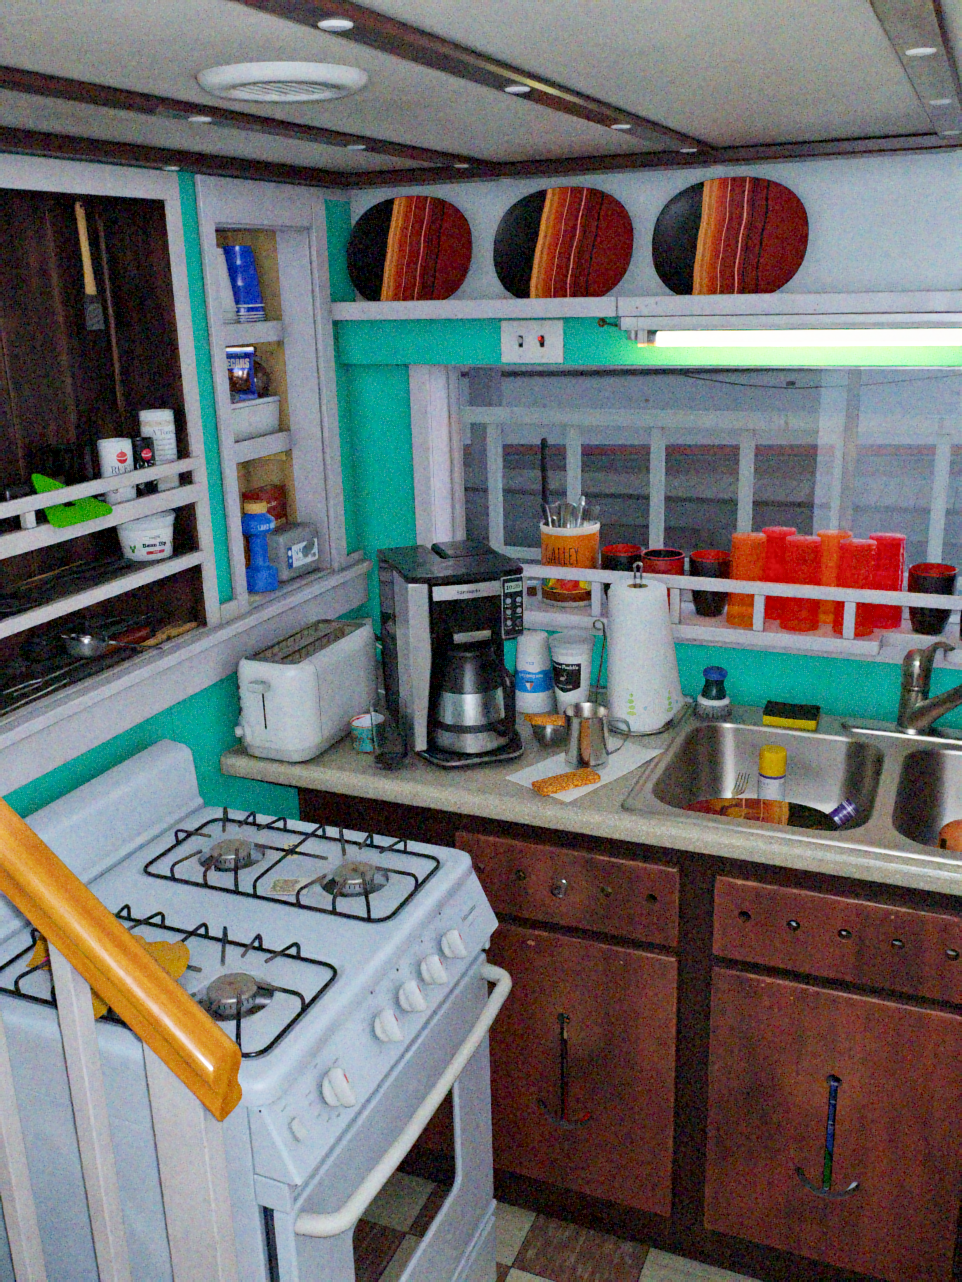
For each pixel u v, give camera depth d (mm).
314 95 1290
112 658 1945
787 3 961
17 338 1867
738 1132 2038
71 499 1796
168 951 1535
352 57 1140
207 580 2139
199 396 2084
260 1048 1387
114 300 2042
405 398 2524
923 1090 1876
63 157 1712
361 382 2555
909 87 1437
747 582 2258
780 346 2150
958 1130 1872
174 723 2102
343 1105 1408
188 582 2153
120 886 1761
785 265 2159
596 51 1145
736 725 2313
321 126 1643
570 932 2080
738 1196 2076
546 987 2113
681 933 1994
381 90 1344
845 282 2159
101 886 1762
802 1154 1999
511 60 1180
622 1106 2121
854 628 2208
